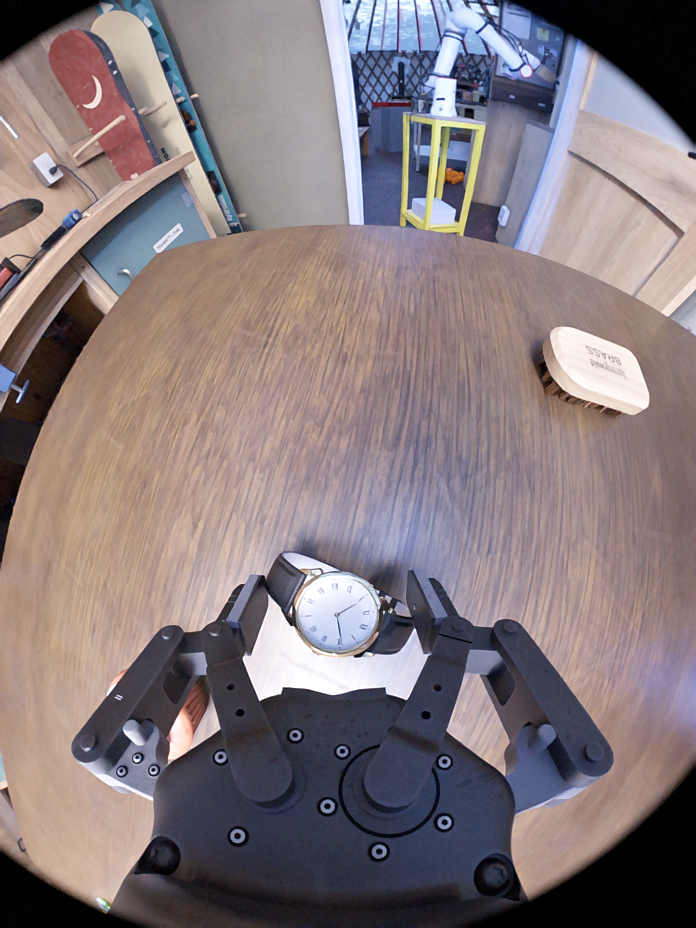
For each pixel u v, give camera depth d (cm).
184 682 7.2
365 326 22.8
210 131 70.1
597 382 12.7
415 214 126.5
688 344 13.3
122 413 25.8
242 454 20.8
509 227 104.8
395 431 19.0
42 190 37.9
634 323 16.7
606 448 14.5
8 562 23.5
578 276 20.6
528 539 14.4
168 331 28.9
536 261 22.5
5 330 25.7
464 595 14.3
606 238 34.2
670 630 7.2
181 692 6.7
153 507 21.0
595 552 12.5
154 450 22.9
